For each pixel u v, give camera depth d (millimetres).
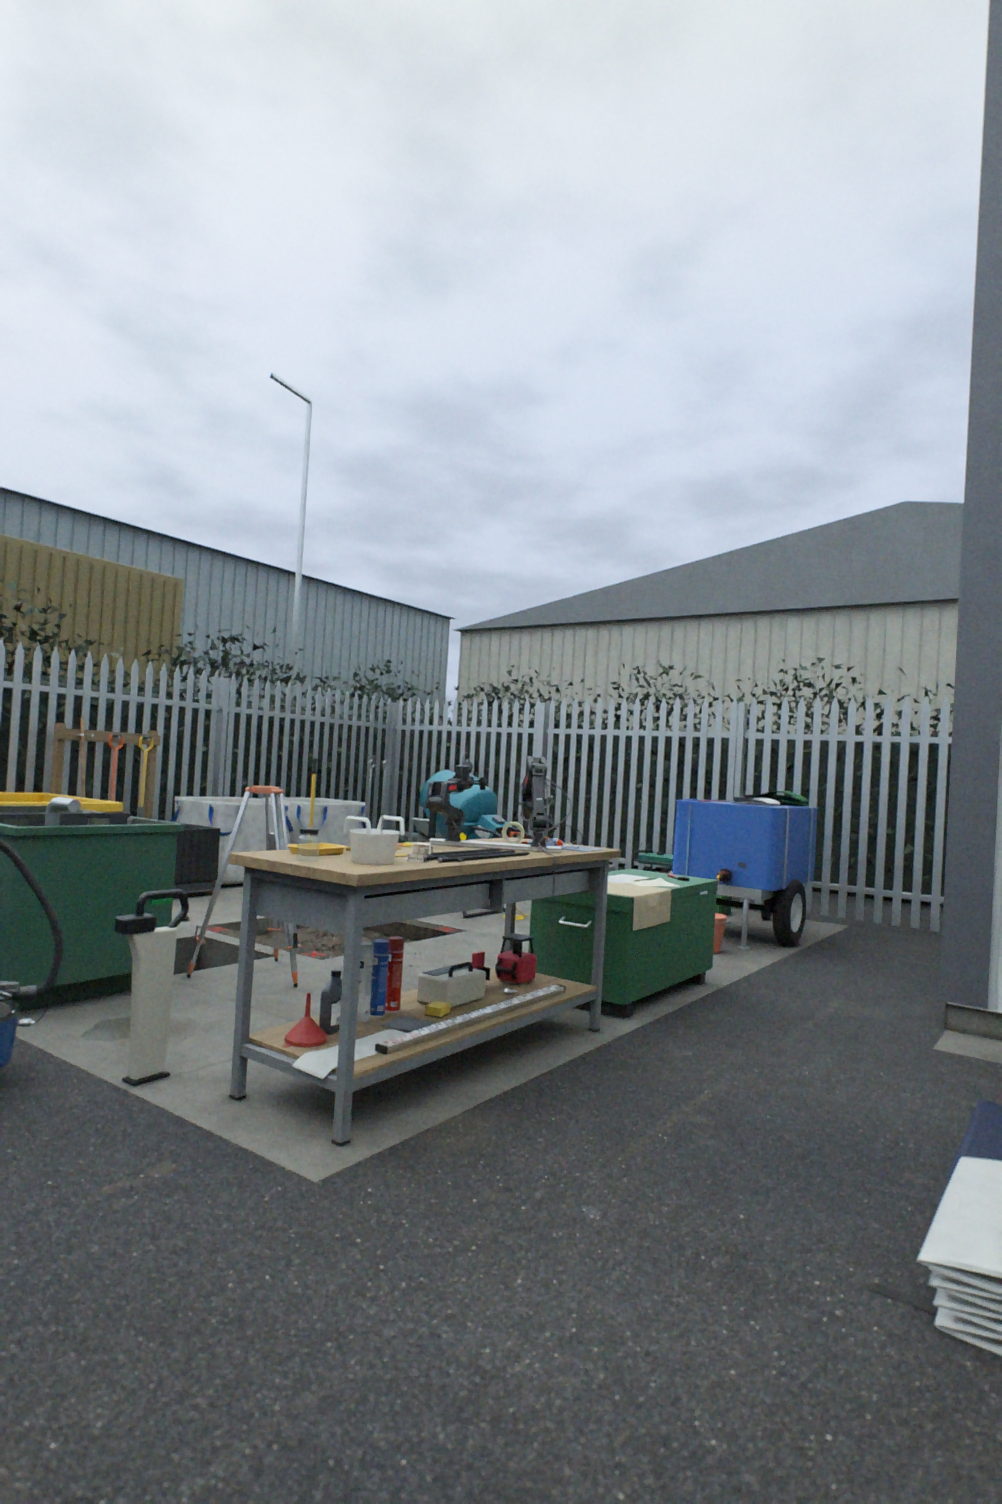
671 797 8865
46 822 3907
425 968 5138
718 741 8595
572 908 4467
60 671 9792
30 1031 3605
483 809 7148
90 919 3997
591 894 4395
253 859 2954
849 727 7863
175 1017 3909
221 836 7750
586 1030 4079
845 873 7823
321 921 2846
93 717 9956
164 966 3176
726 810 6438
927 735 7477
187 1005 4105
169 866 4326
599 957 4069
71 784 9774
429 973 3612
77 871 3937
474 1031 3269
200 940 4595
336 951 5993
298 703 9917
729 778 8510
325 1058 2846
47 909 3123
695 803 6585
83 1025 3722
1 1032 2964
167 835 4310
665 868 8143
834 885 7880
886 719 7680
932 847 9050
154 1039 3153
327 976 4811
